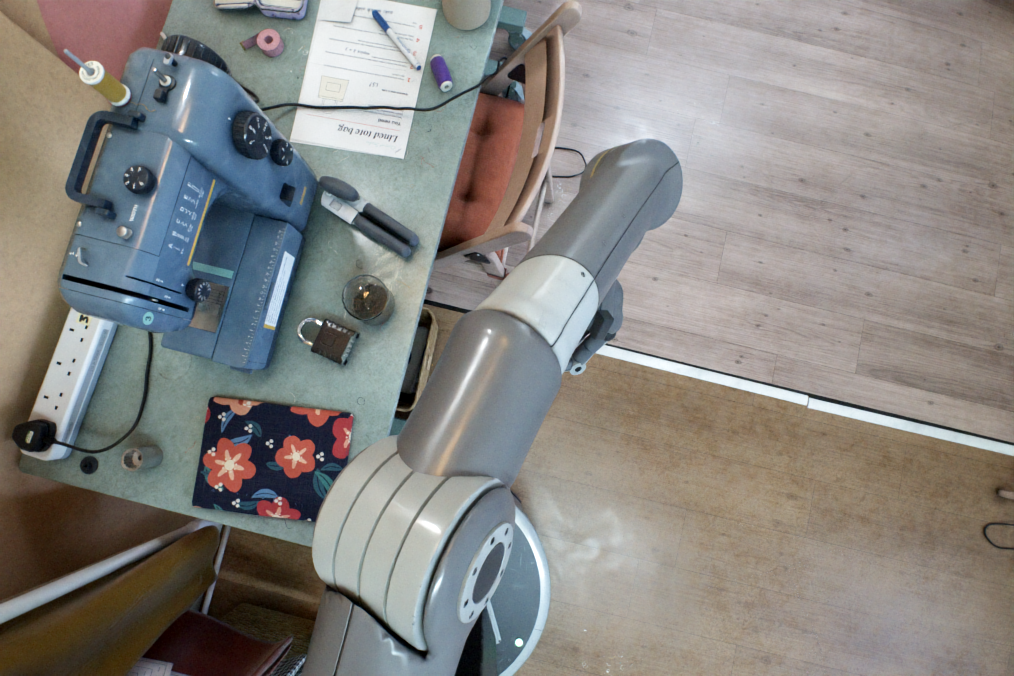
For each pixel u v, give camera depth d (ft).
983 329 5.088
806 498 4.891
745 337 5.037
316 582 4.734
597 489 4.865
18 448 2.472
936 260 5.151
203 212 1.847
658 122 5.246
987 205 5.220
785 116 5.277
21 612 1.787
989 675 4.753
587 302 1.099
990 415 5.003
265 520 2.438
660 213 1.499
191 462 2.459
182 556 2.515
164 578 2.382
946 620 4.799
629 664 4.710
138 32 2.756
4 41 1.939
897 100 5.318
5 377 2.319
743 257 5.118
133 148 1.648
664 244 5.117
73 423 2.410
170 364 2.504
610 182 1.343
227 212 2.291
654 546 4.821
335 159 2.624
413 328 2.543
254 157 1.864
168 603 2.509
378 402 2.504
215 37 2.680
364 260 2.573
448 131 2.650
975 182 5.242
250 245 2.277
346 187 2.412
